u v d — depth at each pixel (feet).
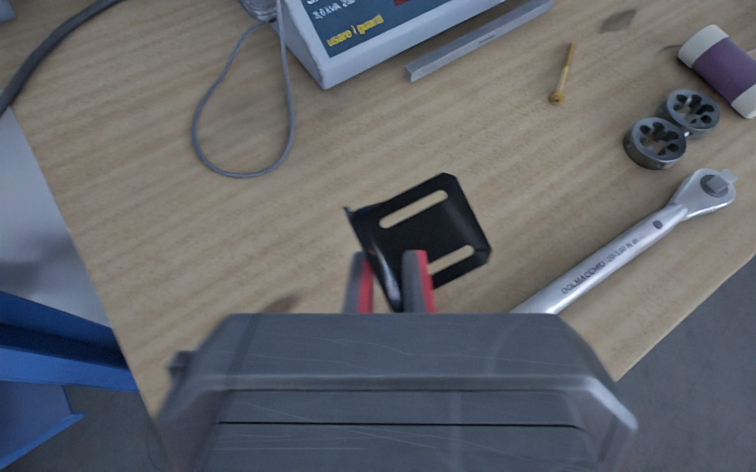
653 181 1.342
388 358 0.320
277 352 0.326
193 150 1.322
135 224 1.208
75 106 1.374
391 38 1.413
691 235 1.265
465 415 0.284
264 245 1.197
